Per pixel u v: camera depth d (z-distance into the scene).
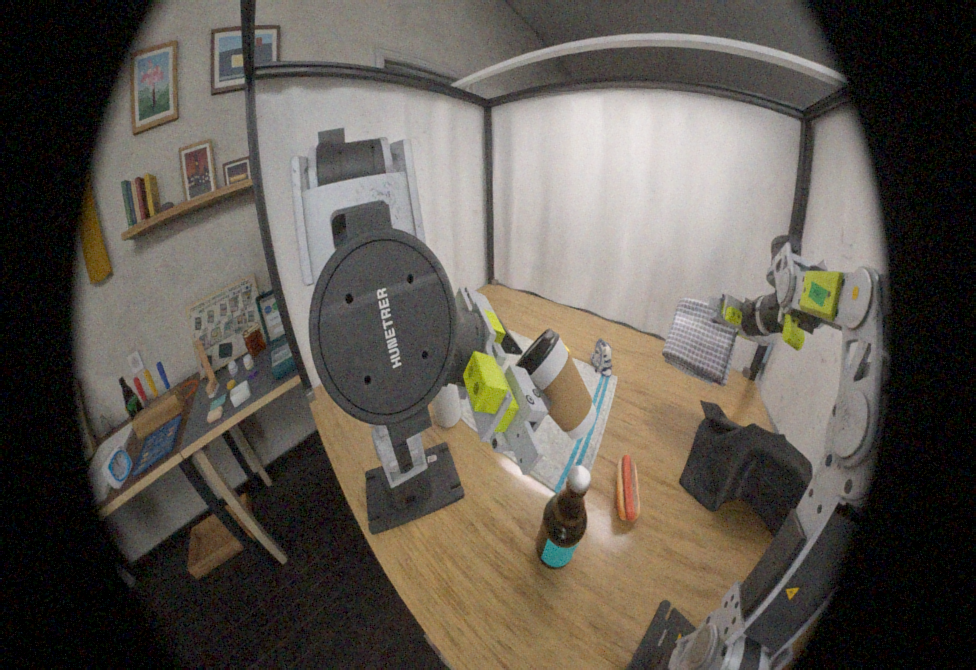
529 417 0.166
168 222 0.476
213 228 0.689
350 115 0.587
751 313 0.252
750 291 0.522
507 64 0.659
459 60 1.663
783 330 0.176
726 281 0.592
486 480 0.456
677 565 0.250
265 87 0.365
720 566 0.211
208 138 0.552
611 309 0.961
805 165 0.243
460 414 0.587
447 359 0.096
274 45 0.650
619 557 0.297
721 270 0.594
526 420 0.166
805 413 0.242
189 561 0.433
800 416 0.260
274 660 0.383
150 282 0.434
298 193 0.095
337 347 0.073
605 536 0.332
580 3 1.700
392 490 0.365
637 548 0.299
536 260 1.180
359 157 0.138
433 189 0.952
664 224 0.709
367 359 0.079
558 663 0.195
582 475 0.252
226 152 0.652
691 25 1.199
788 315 0.168
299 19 0.697
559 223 1.013
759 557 0.177
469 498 0.425
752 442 0.274
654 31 1.712
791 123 0.253
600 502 0.387
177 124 0.394
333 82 0.514
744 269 0.530
